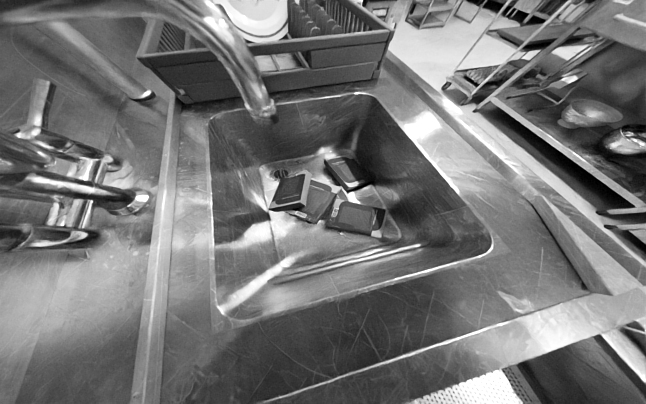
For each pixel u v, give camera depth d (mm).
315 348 165
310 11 396
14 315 161
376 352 163
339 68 349
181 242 214
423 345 166
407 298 184
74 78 284
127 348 165
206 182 258
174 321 175
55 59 267
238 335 170
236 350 164
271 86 354
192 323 174
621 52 1090
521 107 1306
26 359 159
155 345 158
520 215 231
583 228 206
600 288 179
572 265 200
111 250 210
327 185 464
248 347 165
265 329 172
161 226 208
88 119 283
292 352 163
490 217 229
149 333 158
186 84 314
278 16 428
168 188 239
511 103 1330
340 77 370
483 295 186
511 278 194
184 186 254
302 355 162
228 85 331
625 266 185
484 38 2333
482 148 278
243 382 153
